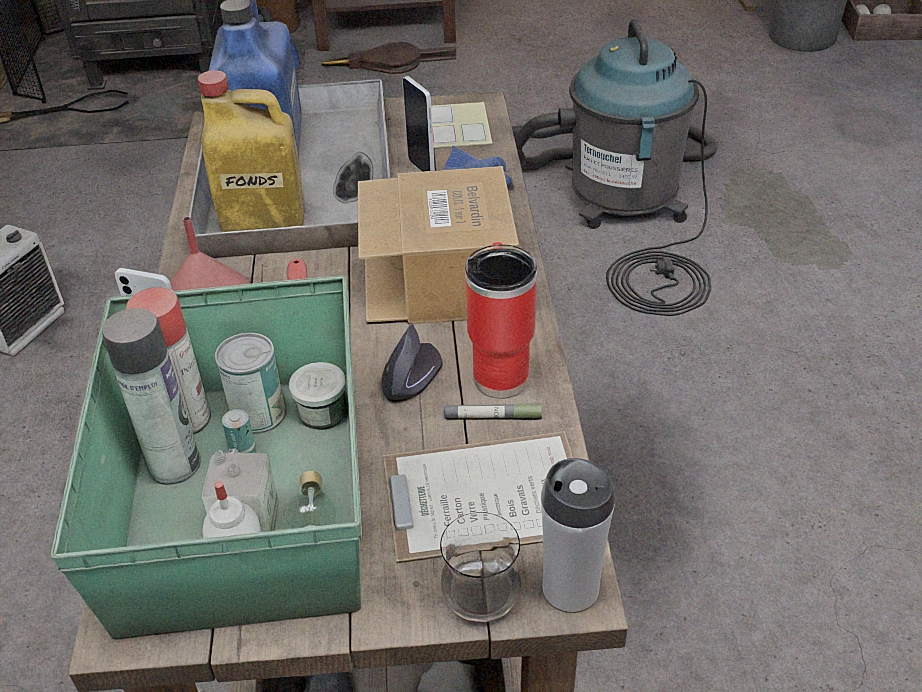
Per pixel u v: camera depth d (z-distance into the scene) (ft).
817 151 10.751
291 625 3.660
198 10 11.622
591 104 9.095
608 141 9.183
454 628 3.632
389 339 4.789
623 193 9.513
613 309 8.945
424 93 5.443
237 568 3.392
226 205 5.280
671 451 7.703
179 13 11.541
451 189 4.941
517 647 3.637
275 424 4.369
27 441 7.976
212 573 3.396
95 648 3.612
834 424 7.856
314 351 4.472
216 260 4.889
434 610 3.690
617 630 3.616
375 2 12.520
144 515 4.040
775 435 7.791
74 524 3.452
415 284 4.703
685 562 6.955
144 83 12.303
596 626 3.620
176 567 3.346
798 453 7.649
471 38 12.954
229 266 5.244
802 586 6.783
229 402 4.282
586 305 8.995
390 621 3.661
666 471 7.559
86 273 9.558
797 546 7.023
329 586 3.541
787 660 6.384
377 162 5.921
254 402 4.232
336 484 4.130
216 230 5.466
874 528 7.114
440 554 3.856
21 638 6.661
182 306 4.254
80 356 8.696
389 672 5.788
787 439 7.757
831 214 9.903
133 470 4.156
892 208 9.948
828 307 8.880
